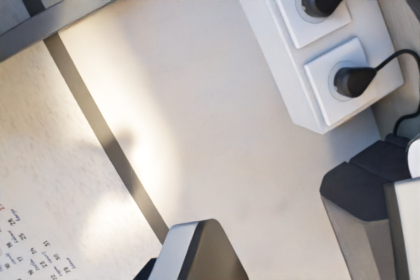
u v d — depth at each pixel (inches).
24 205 22.22
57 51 21.11
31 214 22.43
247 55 23.94
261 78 24.46
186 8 22.45
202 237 2.62
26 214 22.35
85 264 23.90
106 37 21.65
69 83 21.63
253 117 24.84
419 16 11.09
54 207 22.77
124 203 23.83
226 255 2.88
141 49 22.28
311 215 27.47
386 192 2.25
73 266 23.72
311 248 28.08
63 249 23.35
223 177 25.13
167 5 22.14
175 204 24.67
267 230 26.77
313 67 19.64
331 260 28.84
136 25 21.94
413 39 19.44
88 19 21.19
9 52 18.69
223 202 25.48
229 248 2.95
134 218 24.18
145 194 24.05
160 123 23.42
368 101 20.92
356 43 20.02
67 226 23.20
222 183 25.20
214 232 2.79
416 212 2.02
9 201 21.94
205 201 25.15
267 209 26.42
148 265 2.82
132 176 23.62
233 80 24.03
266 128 25.22
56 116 21.81
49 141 21.97
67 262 23.57
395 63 21.34
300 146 26.11
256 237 26.66
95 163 22.91
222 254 2.82
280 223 26.92
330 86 20.09
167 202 24.51
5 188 21.74
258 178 25.78
